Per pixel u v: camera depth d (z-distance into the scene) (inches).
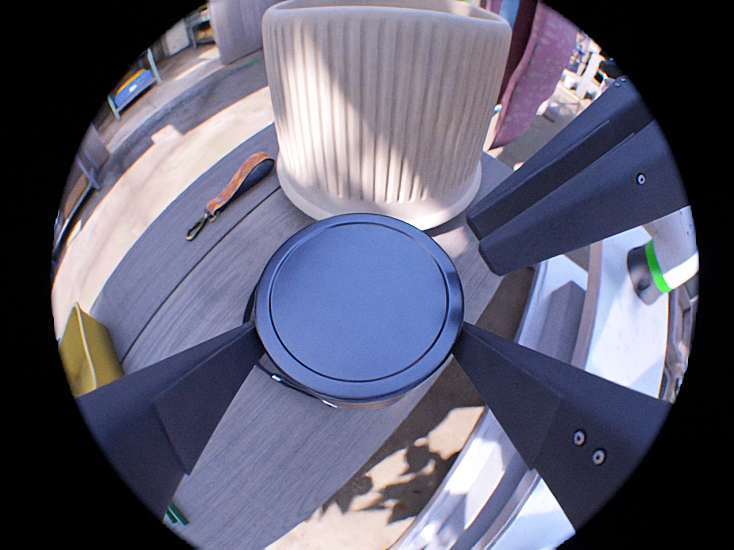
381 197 9.16
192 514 6.53
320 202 10.24
